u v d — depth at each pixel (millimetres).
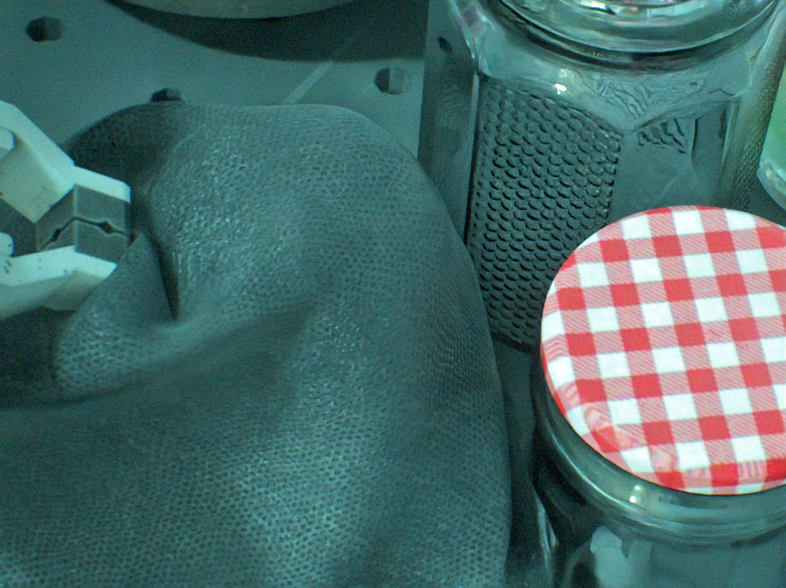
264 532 587
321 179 572
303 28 785
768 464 562
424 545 591
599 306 585
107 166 589
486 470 598
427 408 582
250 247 555
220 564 593
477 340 604
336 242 561
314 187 569
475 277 619
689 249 600
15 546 600
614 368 574
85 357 532
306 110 593
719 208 611
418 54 783
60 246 555
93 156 585
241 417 578
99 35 773
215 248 561
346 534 580
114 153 588
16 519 597
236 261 554
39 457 582
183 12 736
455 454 591
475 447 597
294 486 583
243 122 583
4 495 593
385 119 764
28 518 596
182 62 770
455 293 591
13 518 597
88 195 560
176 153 583
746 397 573
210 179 574
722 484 561
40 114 750
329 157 578
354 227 566
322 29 786
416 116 766
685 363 577
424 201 585
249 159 576
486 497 596
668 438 563
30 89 756
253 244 556
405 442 577
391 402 572
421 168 594
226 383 569
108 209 562
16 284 529
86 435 576
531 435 693
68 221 556
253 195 568
